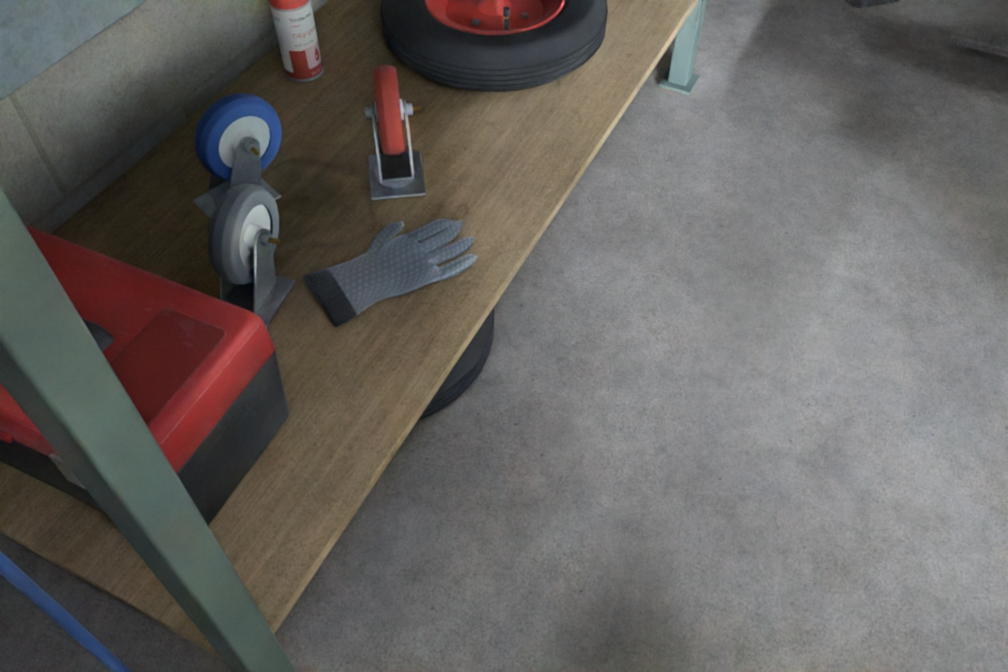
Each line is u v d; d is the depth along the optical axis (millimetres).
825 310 1360
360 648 1017
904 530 1118
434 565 1084
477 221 1187
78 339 440
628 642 1023
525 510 1134
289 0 1283
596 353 1302
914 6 1943
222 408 827
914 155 1606
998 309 1363
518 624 1036
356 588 1064
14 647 1016
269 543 880
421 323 1069
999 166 1587
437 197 1219
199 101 1386
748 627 1035
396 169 1227
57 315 421
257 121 1145
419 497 1145
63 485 883
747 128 1656
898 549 1101
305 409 986
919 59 1808
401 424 974
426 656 1012
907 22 1900
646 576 1076
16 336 403
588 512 1132
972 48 1836
